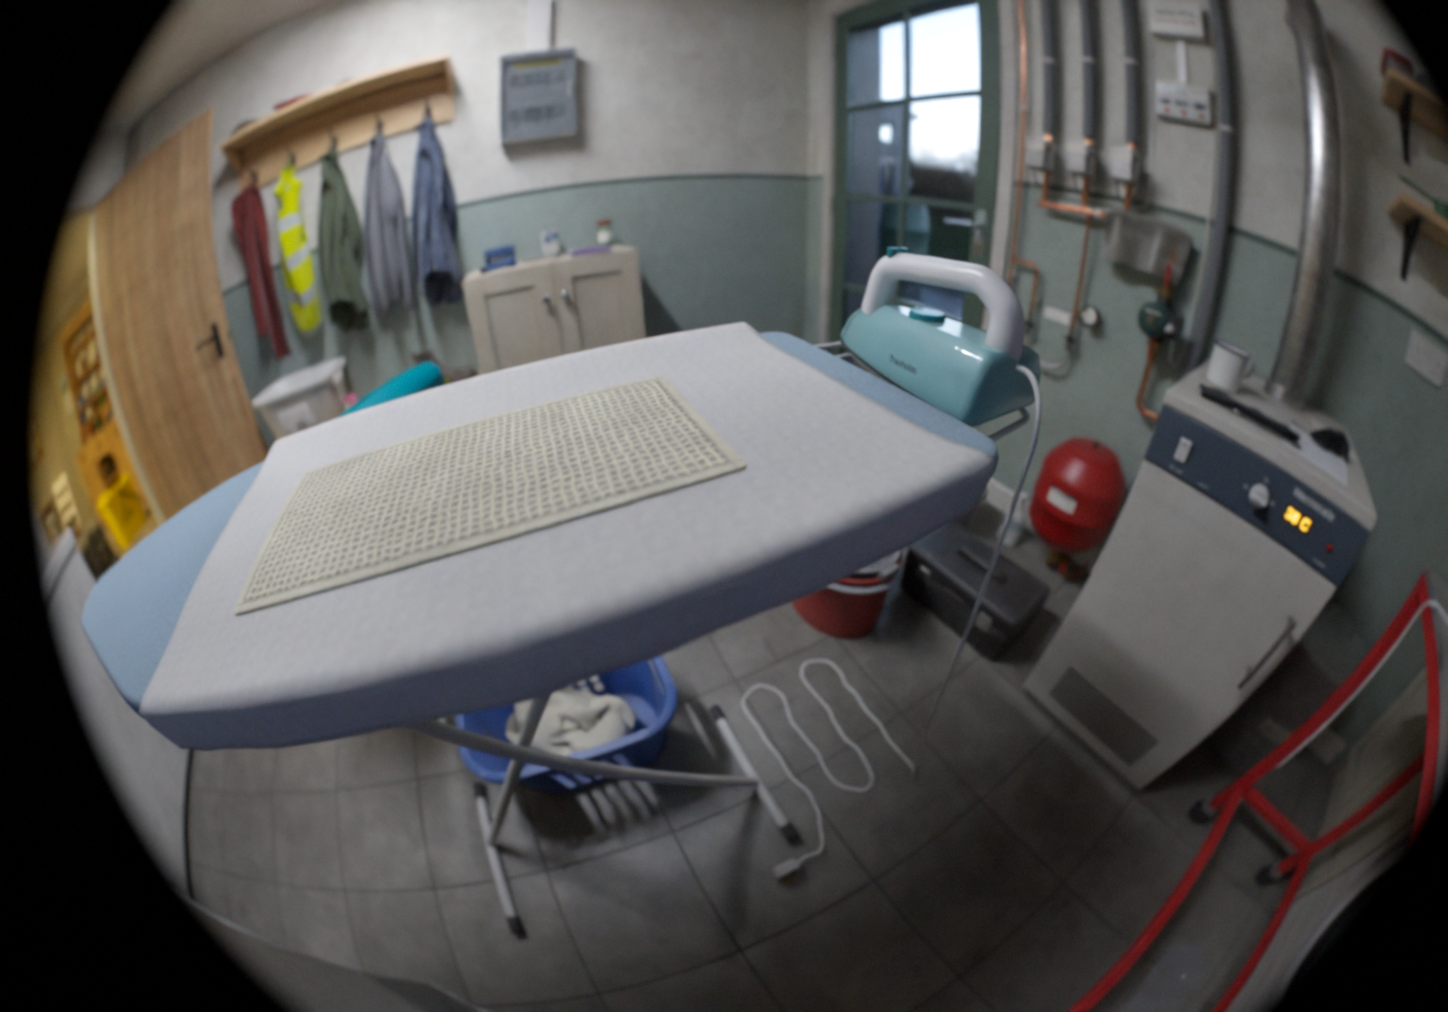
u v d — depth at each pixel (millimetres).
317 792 513
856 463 321
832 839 707
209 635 116
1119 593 706
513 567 225
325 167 952
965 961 422
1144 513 641
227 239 792
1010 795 743
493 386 446
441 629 173
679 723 954
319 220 1012
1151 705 634
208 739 71
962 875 599
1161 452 595
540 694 193
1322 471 340
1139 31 627
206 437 875
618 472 307
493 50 1171
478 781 730
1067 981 304
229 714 83
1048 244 1213
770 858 672
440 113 1188
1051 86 924
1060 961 355
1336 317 469
